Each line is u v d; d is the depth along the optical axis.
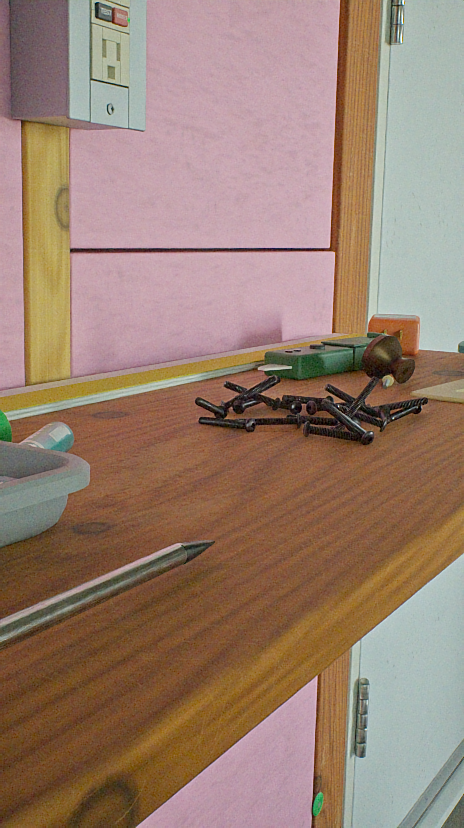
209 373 0.647
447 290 1.223
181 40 0.685
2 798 0.166
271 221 0.824
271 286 0.836
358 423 0.481
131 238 0.662
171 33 0.674
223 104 0.741
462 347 0.691
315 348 0.682
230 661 0.221
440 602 1.344
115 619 0.243
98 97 0.544
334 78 0.895
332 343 0.709
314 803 1.038
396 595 0.299
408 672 1.260
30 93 0.540
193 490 0.366
